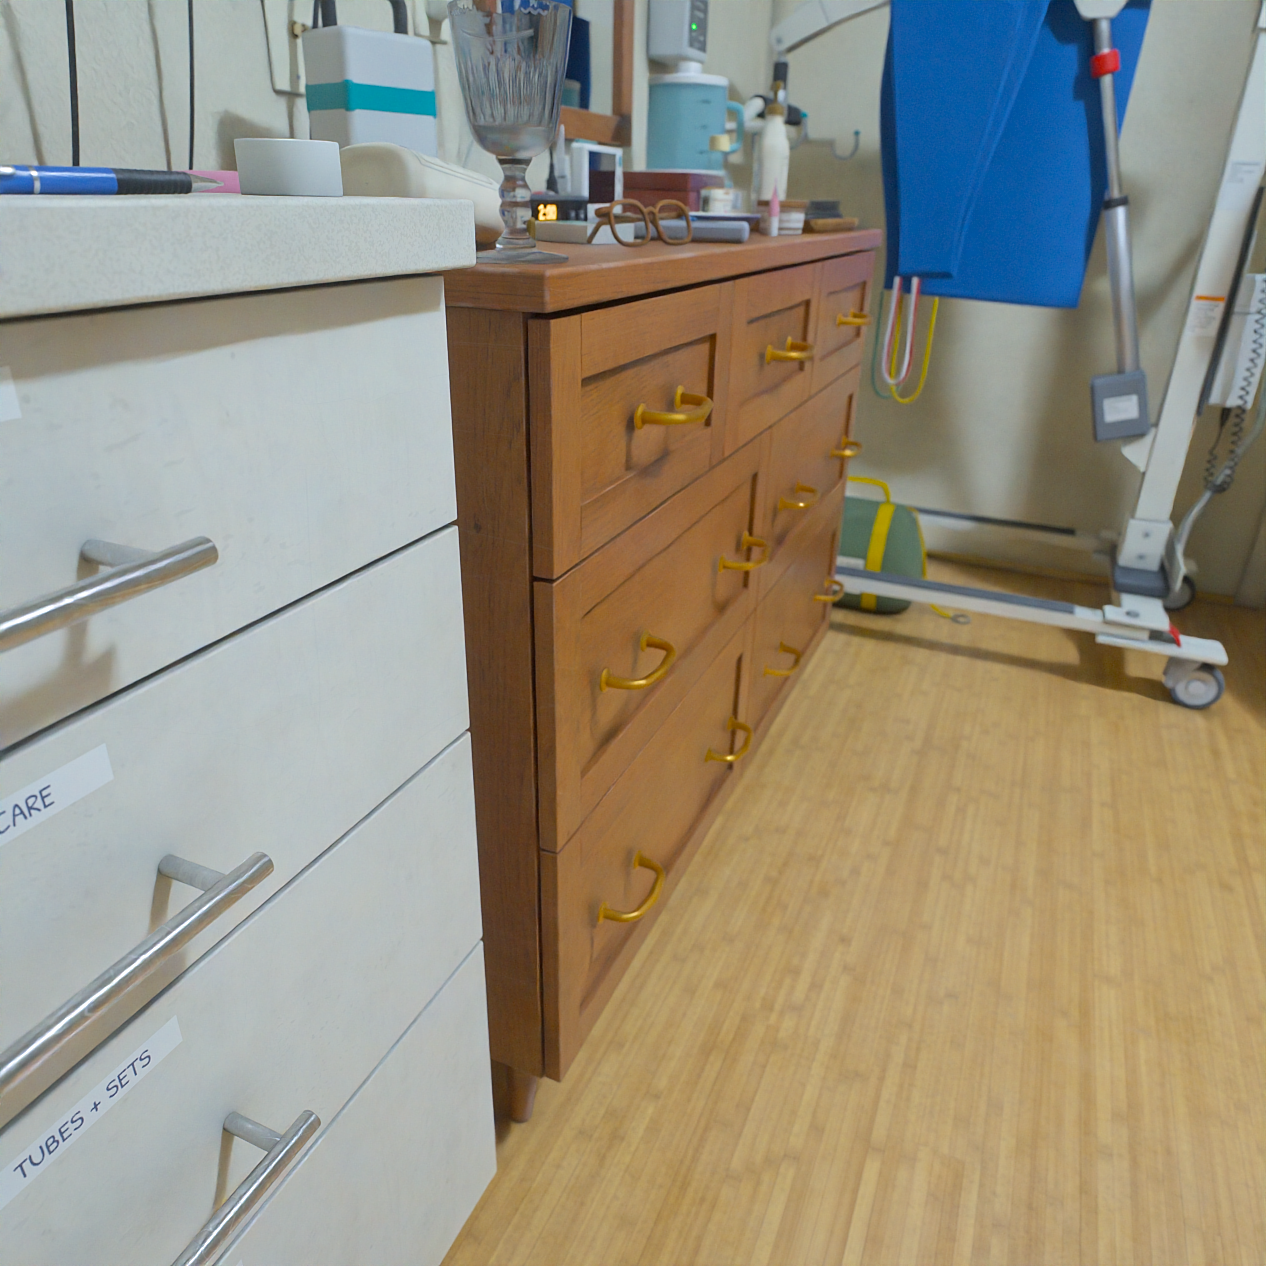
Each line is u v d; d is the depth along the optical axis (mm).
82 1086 394
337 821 525
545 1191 932
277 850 482
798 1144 985
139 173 368
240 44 899
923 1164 967
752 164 2349
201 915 381
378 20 1062
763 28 2232
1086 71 1771
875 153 2300
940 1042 1109
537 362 623
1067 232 1880
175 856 413
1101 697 1898
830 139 2189
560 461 659
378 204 428
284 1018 515
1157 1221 916
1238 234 1731
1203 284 1783
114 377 345
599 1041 1100
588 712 818
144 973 357
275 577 443
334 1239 608
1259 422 1959
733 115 2160
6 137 720
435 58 1165
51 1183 389
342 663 502
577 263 643
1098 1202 933
